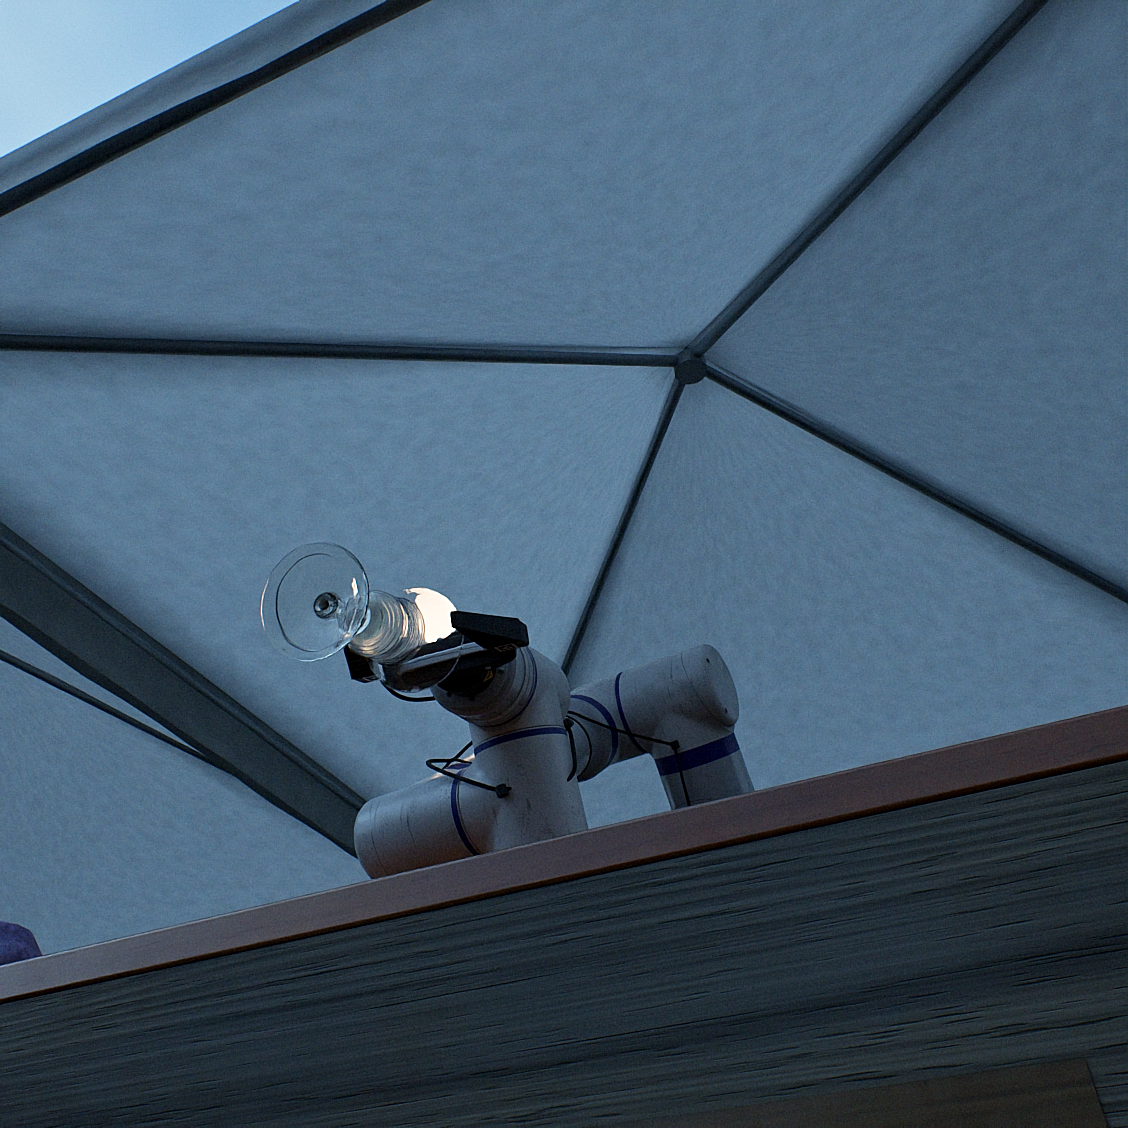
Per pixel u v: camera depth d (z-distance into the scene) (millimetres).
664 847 627
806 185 2356
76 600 2602
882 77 2026
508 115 1855
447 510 2999
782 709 3577
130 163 1816
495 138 1906
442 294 2413
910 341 2713
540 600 3411
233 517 2691
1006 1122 477
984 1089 488
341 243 2122
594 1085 563
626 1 1677
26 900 4569
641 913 610
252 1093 645
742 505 3330
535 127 1897
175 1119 657
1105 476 2827
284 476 2697
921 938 539
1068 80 2015
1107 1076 472
